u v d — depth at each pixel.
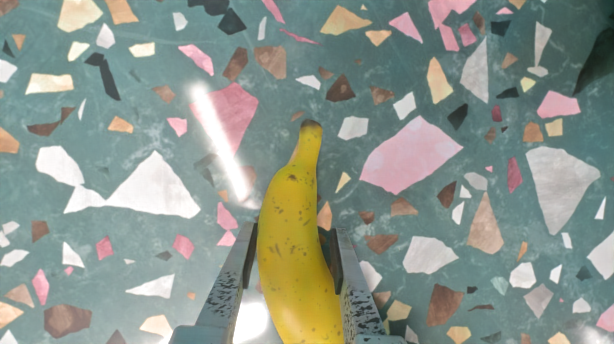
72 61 0.147
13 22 0.144
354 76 0.159
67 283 0.155
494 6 0.162
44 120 0.148
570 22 0.166
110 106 0.150
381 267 0.168
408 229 0.167
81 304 0.156
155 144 0.153
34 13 0.144
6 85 0.146
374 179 0.164
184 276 0.159
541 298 0.177
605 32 0.168
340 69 0.158
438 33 0.161
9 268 0.152
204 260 0.160
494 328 0.176
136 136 0.152
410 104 0.162
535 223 0.173
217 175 0.157
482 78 0.164
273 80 0.156
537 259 0.175
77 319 0.156
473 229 0.171
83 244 0.154
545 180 0.172
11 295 0.153
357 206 0.164
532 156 0.170
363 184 0.163
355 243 0.166
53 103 0.148
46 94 0.147
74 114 0.149
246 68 0.154
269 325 0.165
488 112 0.166
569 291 0.178
